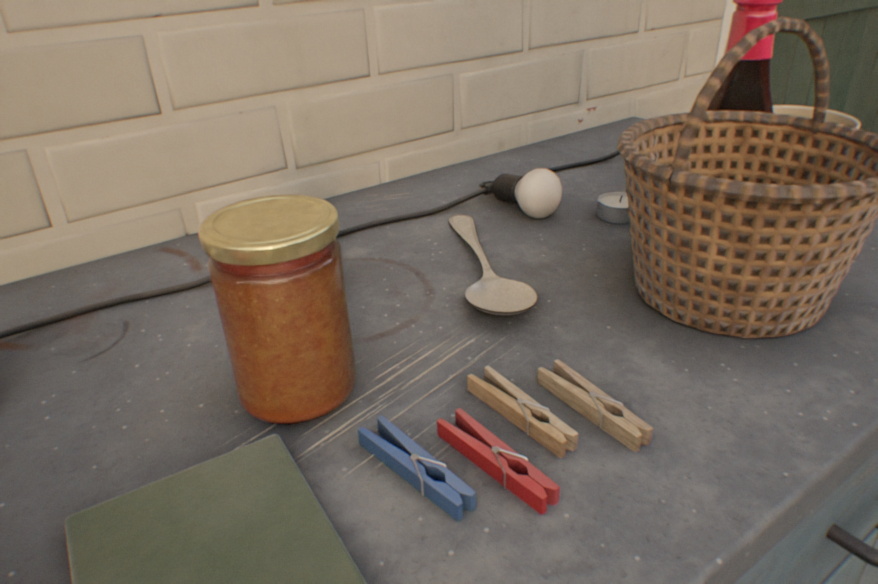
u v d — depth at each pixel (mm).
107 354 417
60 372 401
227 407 366
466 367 391
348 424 350
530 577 264
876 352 391
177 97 539
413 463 309
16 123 480
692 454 322
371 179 681
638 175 400
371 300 466
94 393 381
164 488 301
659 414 348
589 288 471
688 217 375
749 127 473
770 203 346
